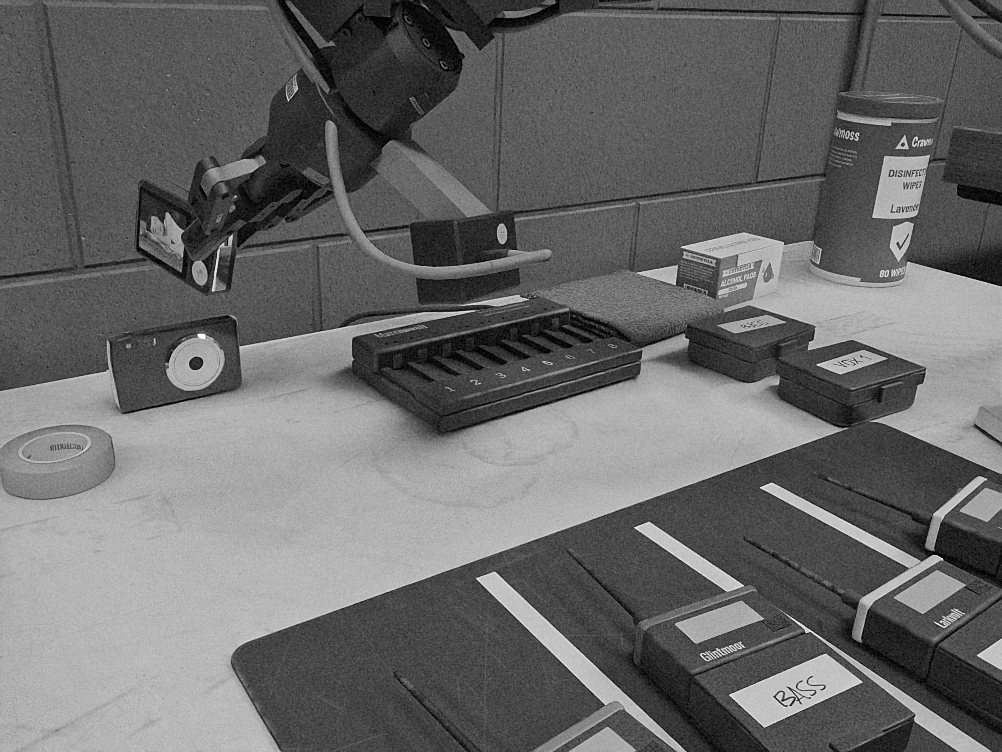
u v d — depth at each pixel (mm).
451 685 409
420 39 496
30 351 728
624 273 965
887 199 977
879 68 1231
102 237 730
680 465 615
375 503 557
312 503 554
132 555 498
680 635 405
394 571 492
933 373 784
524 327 777
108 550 502
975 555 498
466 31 489
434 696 402
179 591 470
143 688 405
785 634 409
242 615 454
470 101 882
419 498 564
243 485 571
